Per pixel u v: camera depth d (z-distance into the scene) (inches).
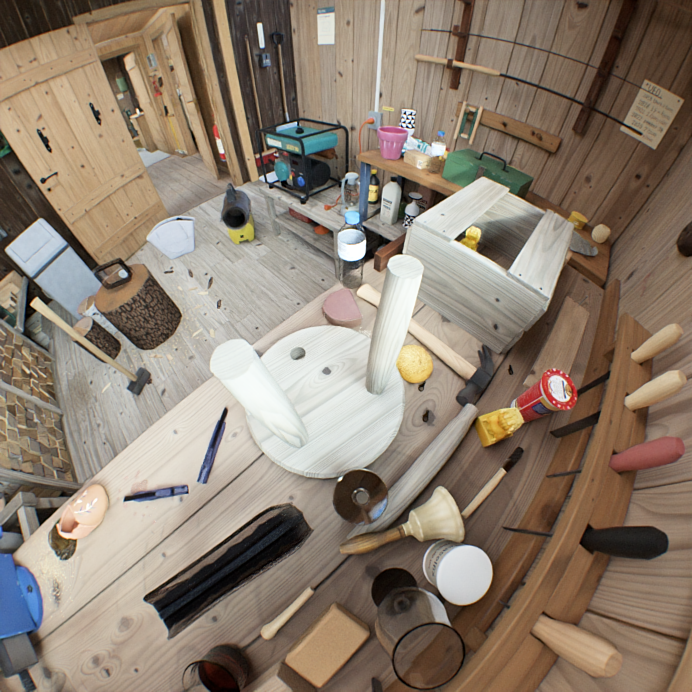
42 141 36.34
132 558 11.09
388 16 29.59
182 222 71.29
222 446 15.49
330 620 9.60
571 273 25.40
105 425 47.73
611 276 26.02
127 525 12.15
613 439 8.76
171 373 55.61
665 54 10.23
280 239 82.08
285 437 10.87
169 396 52.52
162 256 79.58
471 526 12.98
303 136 48.24
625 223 28.03
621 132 20.96
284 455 13.93
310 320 20.93
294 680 7.83
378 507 9.92
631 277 19.85
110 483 13.44
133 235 77.87
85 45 30.65
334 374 16.69
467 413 15.57
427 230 16.80
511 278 14.50
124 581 10.20
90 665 6.44
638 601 3.91
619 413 9.40
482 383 16.89
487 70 26.73
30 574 8.46
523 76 25.36
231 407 16.94
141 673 7.11
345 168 61.43
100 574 10.09
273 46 69.69
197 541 12.25
